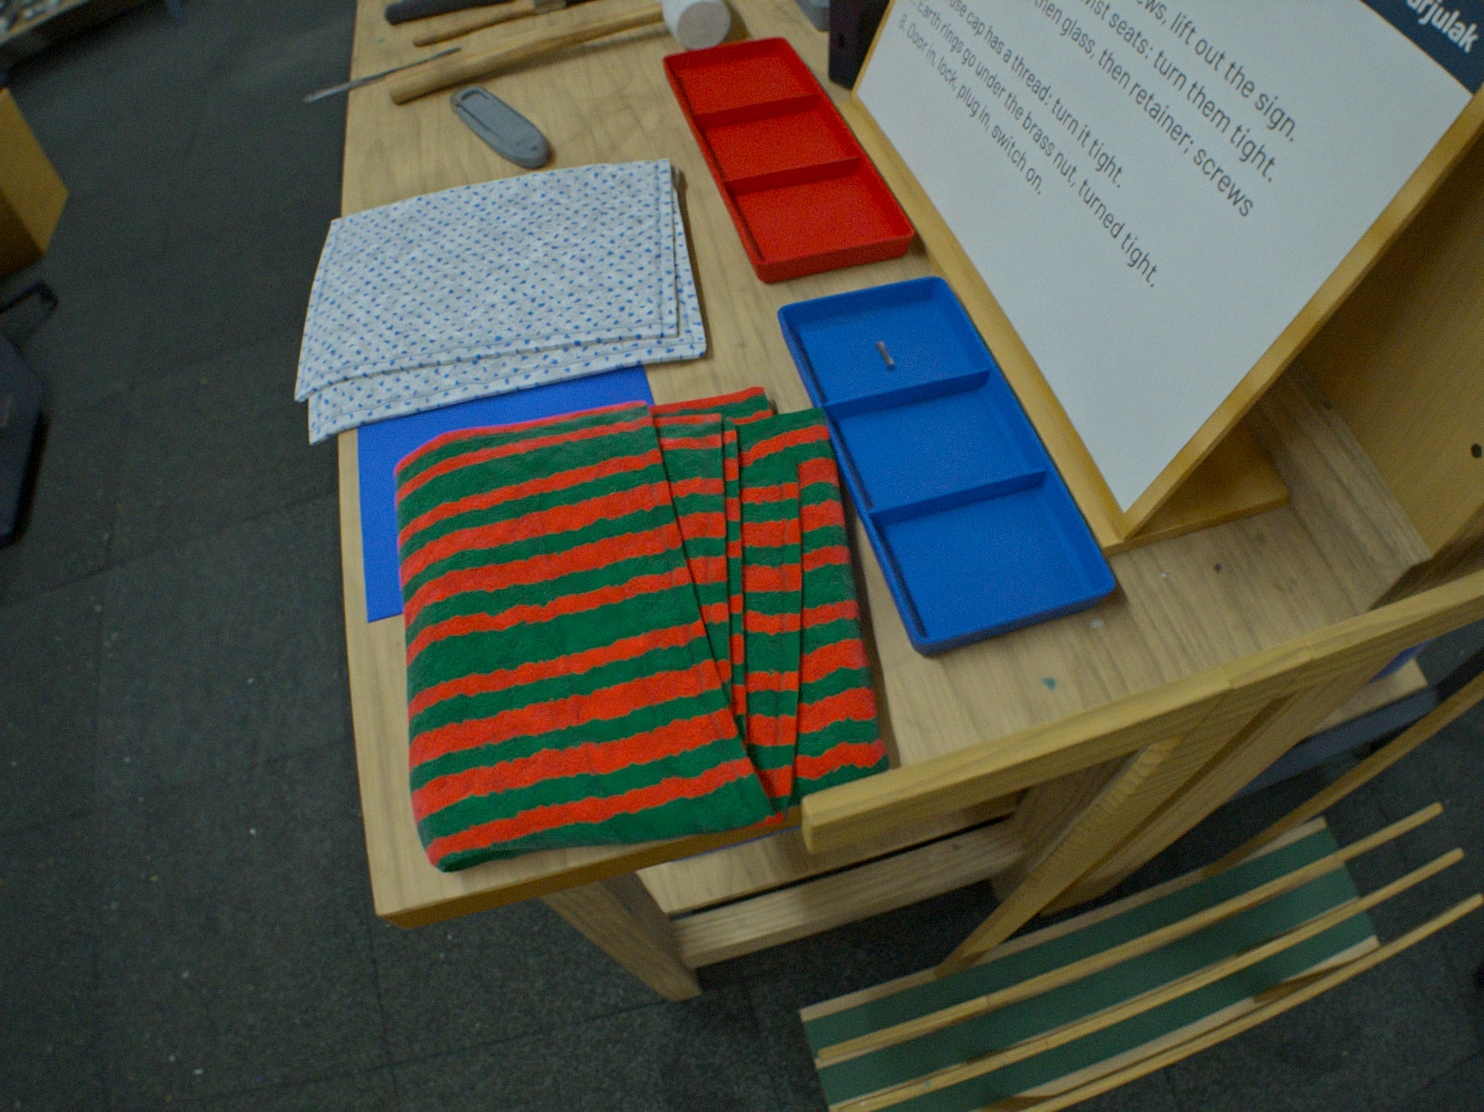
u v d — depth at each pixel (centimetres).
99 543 157.8
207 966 121.2
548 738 41.2
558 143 67.8
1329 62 31.3
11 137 188.4
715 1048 116.4
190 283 192.7
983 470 50.9
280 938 123.4
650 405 54.0
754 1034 117.1
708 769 40.4
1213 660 45.6
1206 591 47.5
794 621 45.0
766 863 105.0
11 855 128.6
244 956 122.0
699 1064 115.4
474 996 119.8
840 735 42.3
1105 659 45.8
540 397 54.7
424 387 54.4
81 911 124.6
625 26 72.9
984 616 46.7
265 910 125.3
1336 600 47.0
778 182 62.7
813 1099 113.0
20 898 125.2
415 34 79.6
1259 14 33.7
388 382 54.6
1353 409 44.5
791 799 41.8
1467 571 45.6
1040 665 45.8
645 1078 114.7
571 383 55.1
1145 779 45.1
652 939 80.5
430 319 56.2
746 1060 115.6
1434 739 131.8
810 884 105.5
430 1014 118.6
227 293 189.5
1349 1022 112.9
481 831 39.0
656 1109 112.8
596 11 79.1
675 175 63.6
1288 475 49.3
